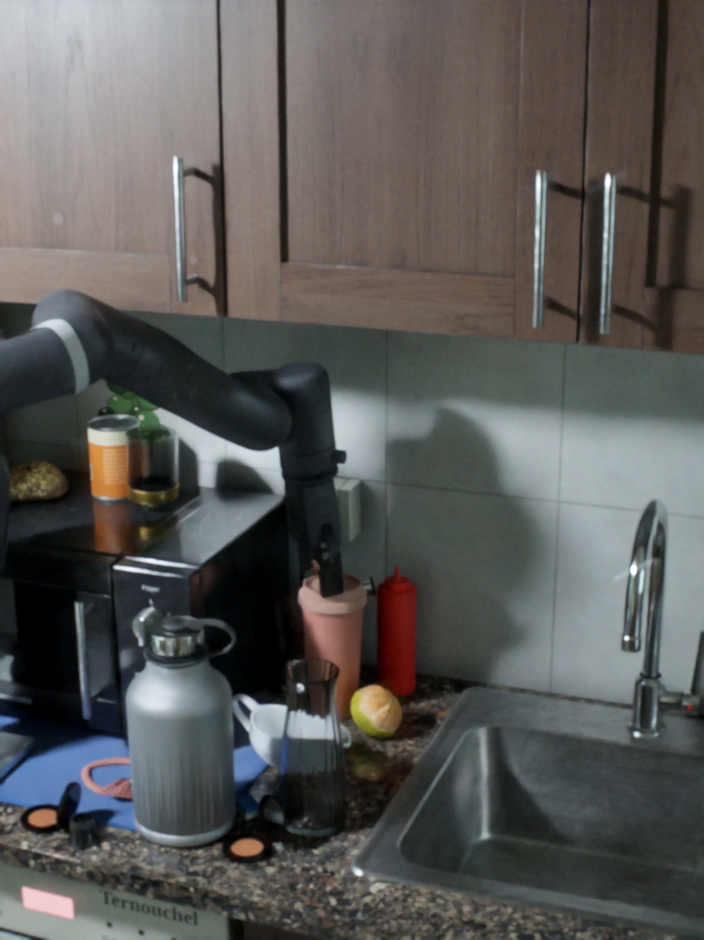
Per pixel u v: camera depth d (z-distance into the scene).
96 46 1.736
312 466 1.907
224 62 1.678
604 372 1.971
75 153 1.786
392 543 2.152
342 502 2.106
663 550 1.925
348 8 1.619
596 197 1.576
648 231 1.570
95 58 1.741
